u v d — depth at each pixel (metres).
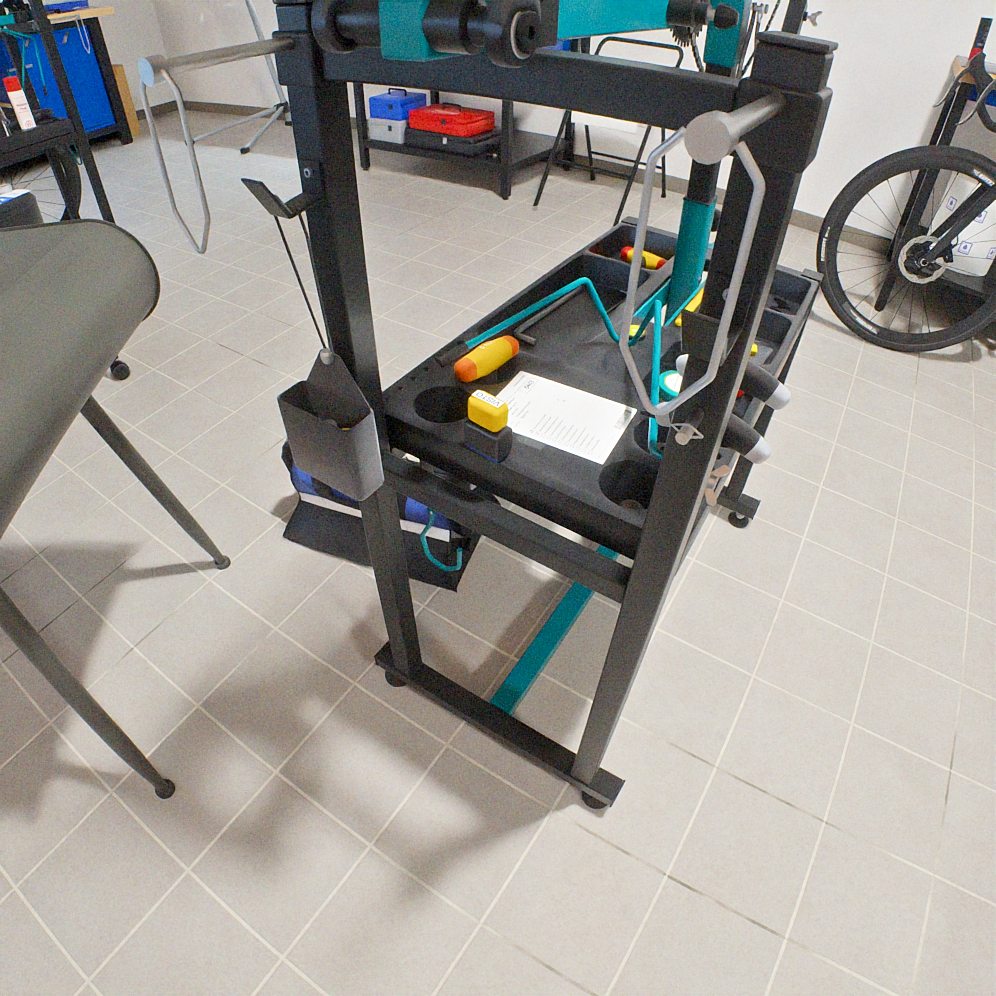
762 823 0.920
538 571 1.285
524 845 0.899
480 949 0.789
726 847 0.895
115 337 0.703
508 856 0.887
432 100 3.371
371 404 0.636
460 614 1.204
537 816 0.933
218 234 2.545
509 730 0.968
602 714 0.739
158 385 1.724
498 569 1.286
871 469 1.547
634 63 0.307
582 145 3.176
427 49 0.270
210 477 1.454
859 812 0.925
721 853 0.888
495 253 2.392
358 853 0.880
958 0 1.920
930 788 0.947
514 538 0.622
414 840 0.899
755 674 1.119
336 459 0.603
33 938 0.742
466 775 0.978
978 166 1.538
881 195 2.521
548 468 0.613
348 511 1.237
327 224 0.489
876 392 1.810
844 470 1.540
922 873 0.847
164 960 0.744
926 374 1.909
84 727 0.987
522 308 0.885
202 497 1.405
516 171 3.196
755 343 0.892
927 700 1.071
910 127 2.284
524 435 0.647
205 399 1.677
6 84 1.734
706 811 0.938
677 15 0.462
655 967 0.772
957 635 1.176
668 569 0.518
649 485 0.635
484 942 0.796
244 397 1.685
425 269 2.274
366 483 0.623
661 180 2.897
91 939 0.752
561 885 0.857
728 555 1.327
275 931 0.789
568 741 1.025
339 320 0.557
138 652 1.105
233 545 1.306
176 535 1.319
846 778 0.969
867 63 2.227
